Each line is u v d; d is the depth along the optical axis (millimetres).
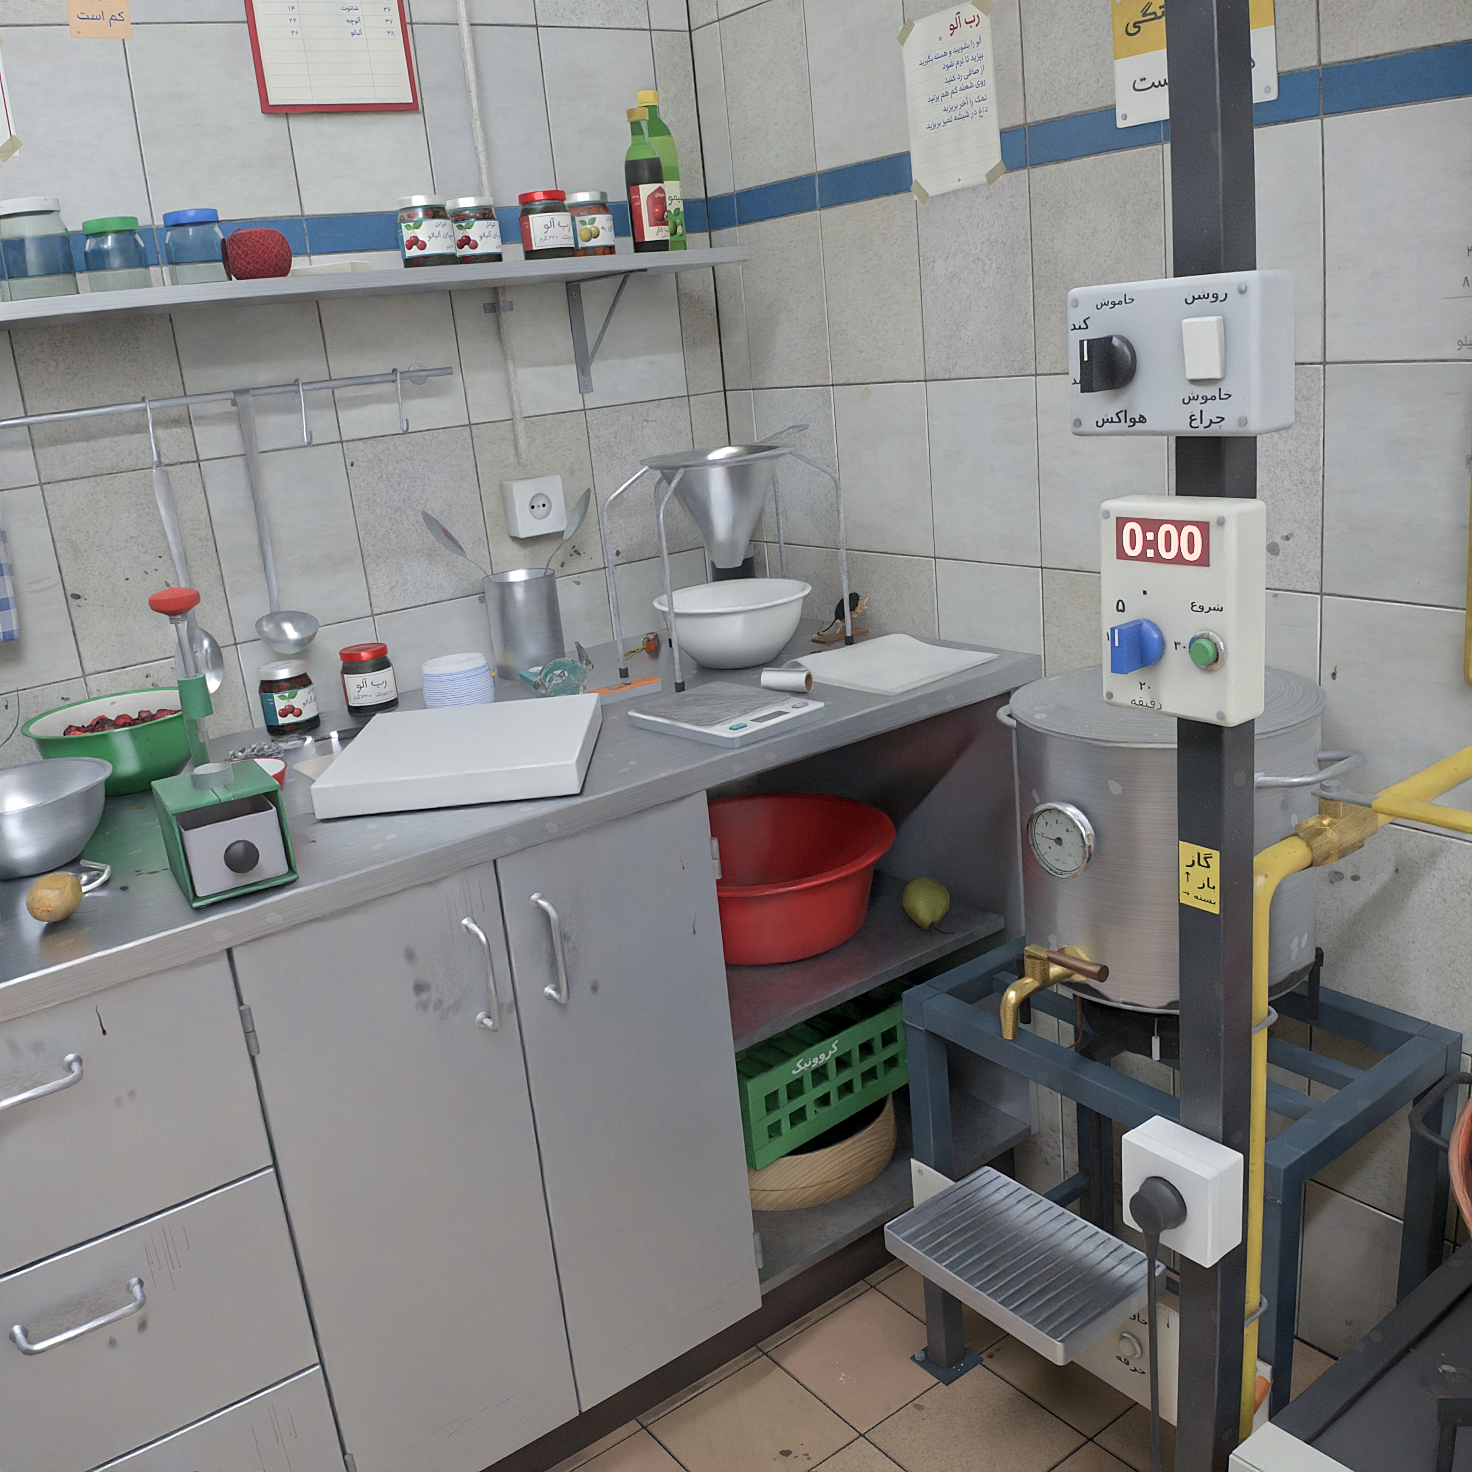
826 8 1906
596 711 1717
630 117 1959
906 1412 1767
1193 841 1030
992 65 1704
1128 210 1603
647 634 2205
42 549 1739
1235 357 855
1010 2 1658
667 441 2258
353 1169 1419
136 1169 1285
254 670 1924
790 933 1893
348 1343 1450
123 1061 1261
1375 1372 1184
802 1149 2075
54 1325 1261
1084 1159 1962
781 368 2175
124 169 1714
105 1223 1275
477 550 2092
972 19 1710
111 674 1814
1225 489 937
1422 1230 1535
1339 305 1427
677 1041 1644
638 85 2116
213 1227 1340
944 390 1906
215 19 1743
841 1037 1982
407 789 1492
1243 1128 1095
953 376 1887
